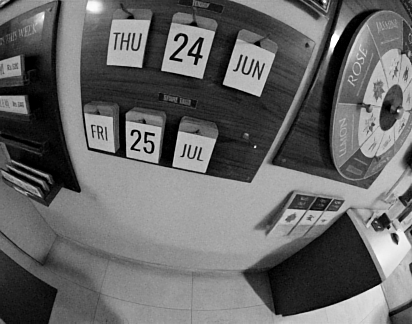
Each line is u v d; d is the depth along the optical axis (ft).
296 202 1.448
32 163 1.123
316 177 1.352
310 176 1.339
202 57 0.690
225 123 0.972
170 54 0.674
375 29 0.390
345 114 0.805
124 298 2.132
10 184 0.875
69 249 2.405
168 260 2.593
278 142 1.114
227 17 0.594
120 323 1.681
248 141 0.947
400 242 1.306
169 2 0.532
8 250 1.388
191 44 0.648
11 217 1.175
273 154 1.180
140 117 0.815
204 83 0.821
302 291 2.078
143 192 1.419
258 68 0.719
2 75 0.431
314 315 2.266
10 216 1.155
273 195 1.477
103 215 1.707
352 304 2.302
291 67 0.742
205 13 0.582
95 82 0.761
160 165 1.162
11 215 1.181
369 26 0.396
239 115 0.939
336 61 0.670
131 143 0.913
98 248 2.539
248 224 1.788
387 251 1.123
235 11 0.571
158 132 0.876
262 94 0.855
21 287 1.064
